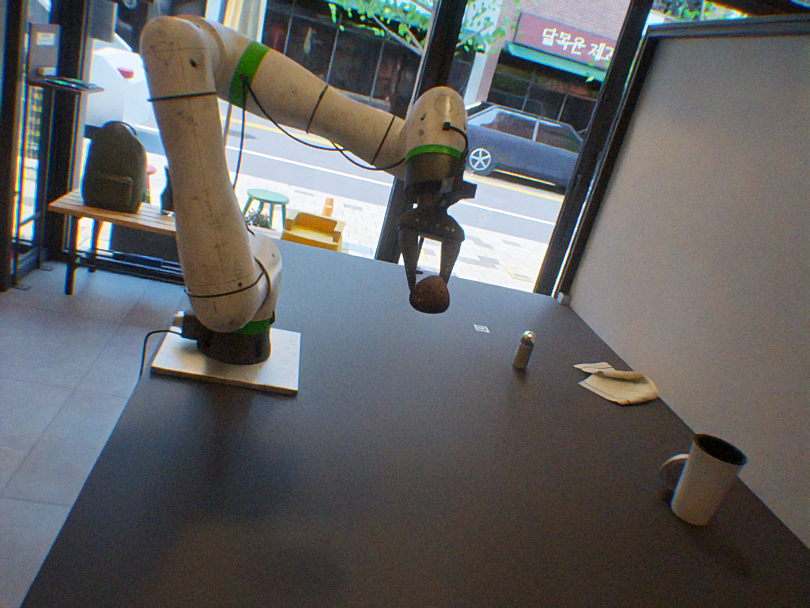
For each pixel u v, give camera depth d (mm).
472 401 1477
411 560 939
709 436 1249
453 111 1091
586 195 3863
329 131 1206
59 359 2666
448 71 3510
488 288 2385
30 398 2370
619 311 2090
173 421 1108
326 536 940
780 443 1364
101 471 945
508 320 2094
